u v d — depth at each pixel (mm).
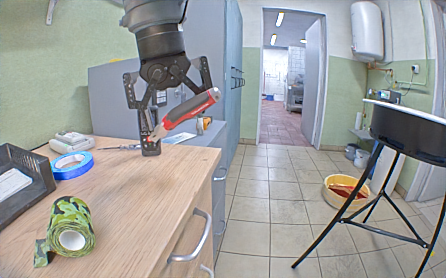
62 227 118
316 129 2579
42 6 306
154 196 267
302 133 3343
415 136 353
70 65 537
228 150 1636
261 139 2949
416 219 856
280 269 793
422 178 1007
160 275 207
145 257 157
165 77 266
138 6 184
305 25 4596
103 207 224
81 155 352
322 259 810
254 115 2561
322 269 742
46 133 470
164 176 328
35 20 304
